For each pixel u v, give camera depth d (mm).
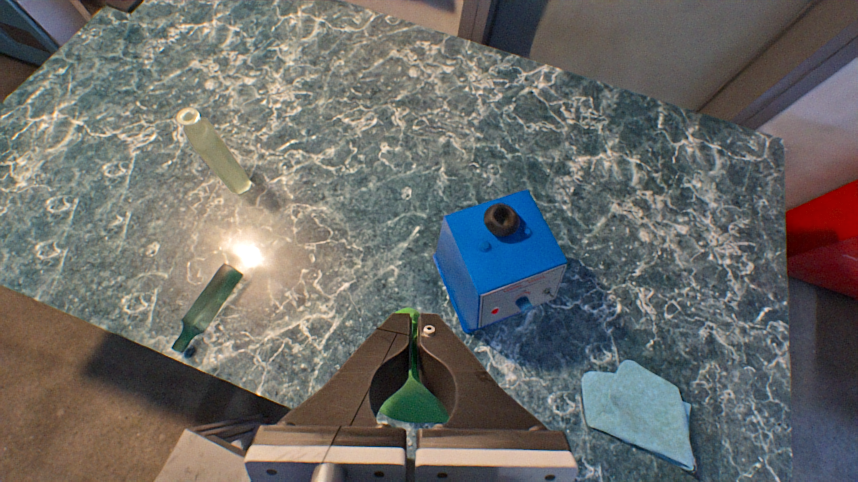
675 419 567
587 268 682
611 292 666
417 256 673
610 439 575
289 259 658
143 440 1163
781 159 803
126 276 631
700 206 746
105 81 787
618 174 765
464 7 1185
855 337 1416
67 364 1235
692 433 584
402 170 741
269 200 700
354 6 915
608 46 1331
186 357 587
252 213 688
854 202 1209
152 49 827
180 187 701
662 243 710
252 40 854
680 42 1237
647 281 678
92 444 1152
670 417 570
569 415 585
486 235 509
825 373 1357
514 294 508
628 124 818
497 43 1472
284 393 575
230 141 746
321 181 722
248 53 838
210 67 817
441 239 578
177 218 676
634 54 1324
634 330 642
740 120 1203
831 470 1235
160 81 794
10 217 660
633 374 610
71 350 1252
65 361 1238
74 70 793
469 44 886
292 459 95
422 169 745
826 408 1310
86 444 1151
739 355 635
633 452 569
